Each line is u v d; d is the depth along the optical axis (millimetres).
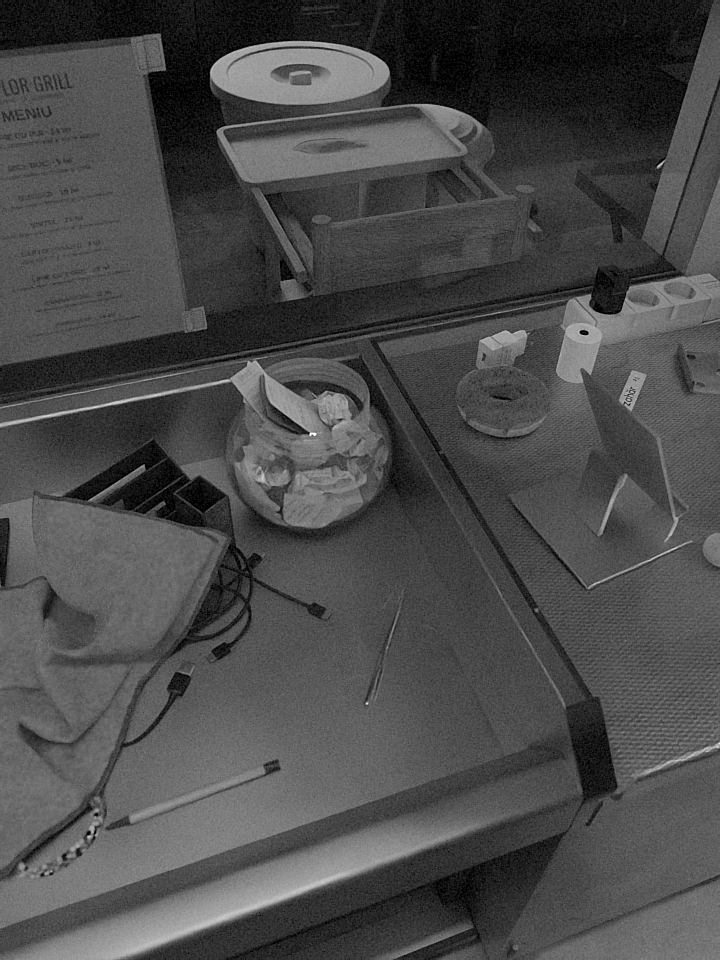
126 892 570
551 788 594
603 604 724
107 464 869
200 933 524
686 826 880
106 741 662
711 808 861
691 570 754
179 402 850
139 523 725
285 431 769
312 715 691
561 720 601
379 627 756
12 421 802
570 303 997
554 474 840
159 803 627
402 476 844
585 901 978
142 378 928
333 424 812
